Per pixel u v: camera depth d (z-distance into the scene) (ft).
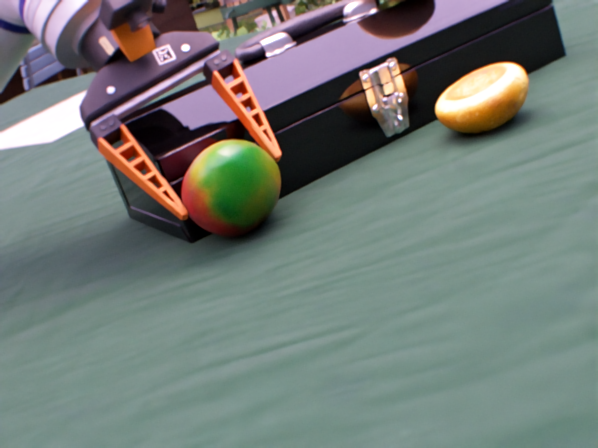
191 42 2.369
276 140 2.479
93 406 1.755
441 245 1.896
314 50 2.632
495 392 1.360
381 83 2.571
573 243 1.708
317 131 2.532
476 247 1.832
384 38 2.646
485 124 2.390
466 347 1.503
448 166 2.312
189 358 1.807
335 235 2.139
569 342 1.413
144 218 2.700
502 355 1.445
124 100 2.311
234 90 2.394
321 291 1.886
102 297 2.284
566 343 1.414
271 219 2.389
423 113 2.683
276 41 2.667
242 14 15.830
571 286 1.567
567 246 1.705
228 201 2.179
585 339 1.405
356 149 2.600
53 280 2.541
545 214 1.865
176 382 1.732
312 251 2.097
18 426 1.782
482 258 1.778
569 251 1.685
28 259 2.816
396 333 1.623
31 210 3.395
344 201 2.329
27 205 3.493
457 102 2.400
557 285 1.586
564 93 2.549
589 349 1.377
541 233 1.791
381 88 2.581
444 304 1.661
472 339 1.519
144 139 2.400
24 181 3.935
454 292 1.690
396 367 1.519
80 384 1.864
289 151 2.504
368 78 2.564
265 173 2.223
